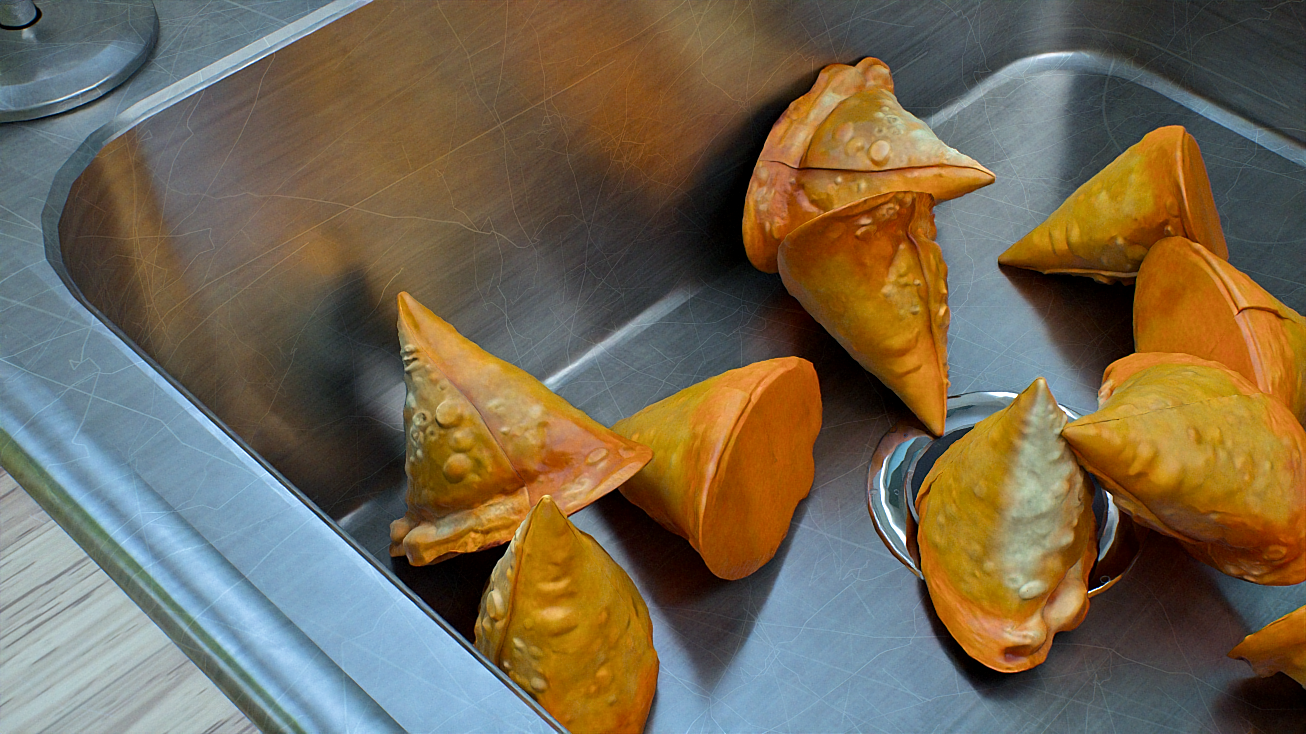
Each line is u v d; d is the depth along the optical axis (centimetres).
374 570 35.2
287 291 51.9
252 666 33.5
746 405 54.2
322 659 33.7
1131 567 56.7
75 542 36.0
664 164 61.7
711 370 62.9
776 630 55.2
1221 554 55.4
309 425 55.2
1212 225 62.5
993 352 63.3
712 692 53.7
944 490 54.9
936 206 68.8
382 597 34.7
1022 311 64.8
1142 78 74.0
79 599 35.1
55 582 35.4
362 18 49.2
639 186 61.3
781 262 60.1
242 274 50.4
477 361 53.1
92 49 45.9
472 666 33.6
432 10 50.8
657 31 58.2
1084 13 73.9
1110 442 52.5
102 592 35.2
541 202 58.0
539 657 50.1
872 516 58.1
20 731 33.0
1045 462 52.4
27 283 40.9
